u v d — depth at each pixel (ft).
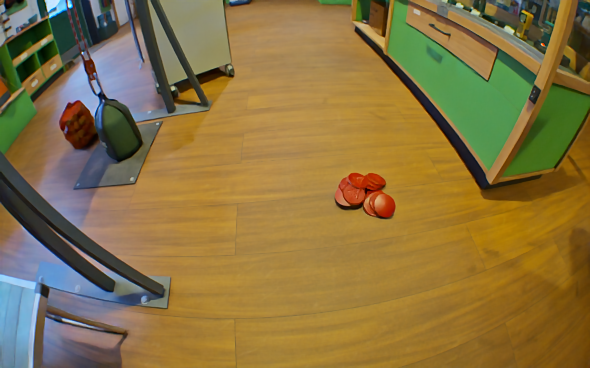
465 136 2.950
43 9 5.675
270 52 5.852
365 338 1.750
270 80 4.729
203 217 2.597
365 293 2.032
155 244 2.338
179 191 2.845
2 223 2.194
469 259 2.162
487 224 2.430
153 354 1.554
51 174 3.061
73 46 8.833
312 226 2.531
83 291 1.818
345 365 1.598
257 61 5.456
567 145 2.238
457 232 2.398
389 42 4.837
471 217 2.516
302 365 1.611
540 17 1.230
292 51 5.861
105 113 2.740
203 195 2.806
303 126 3.669
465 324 1.708
